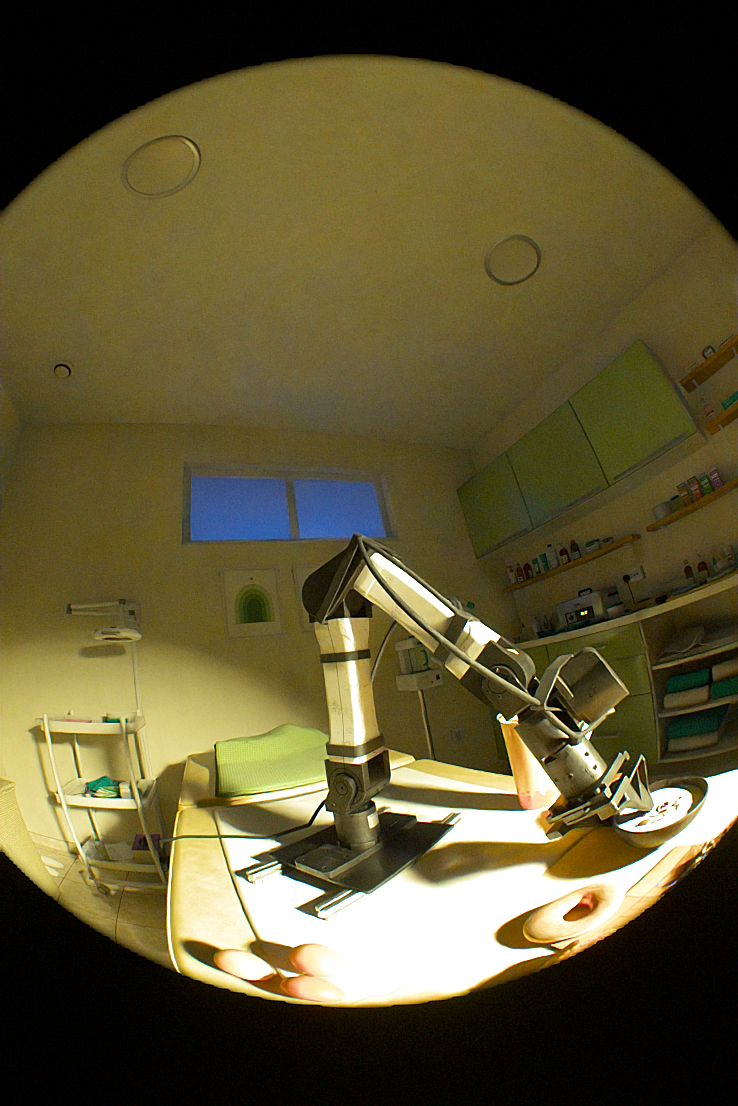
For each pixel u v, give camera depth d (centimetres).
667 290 132.9
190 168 78.1
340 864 33.9
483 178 98.3
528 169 89.9
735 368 105.9
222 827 53.3
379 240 129.1
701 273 103.3
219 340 166.6
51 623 145.6
